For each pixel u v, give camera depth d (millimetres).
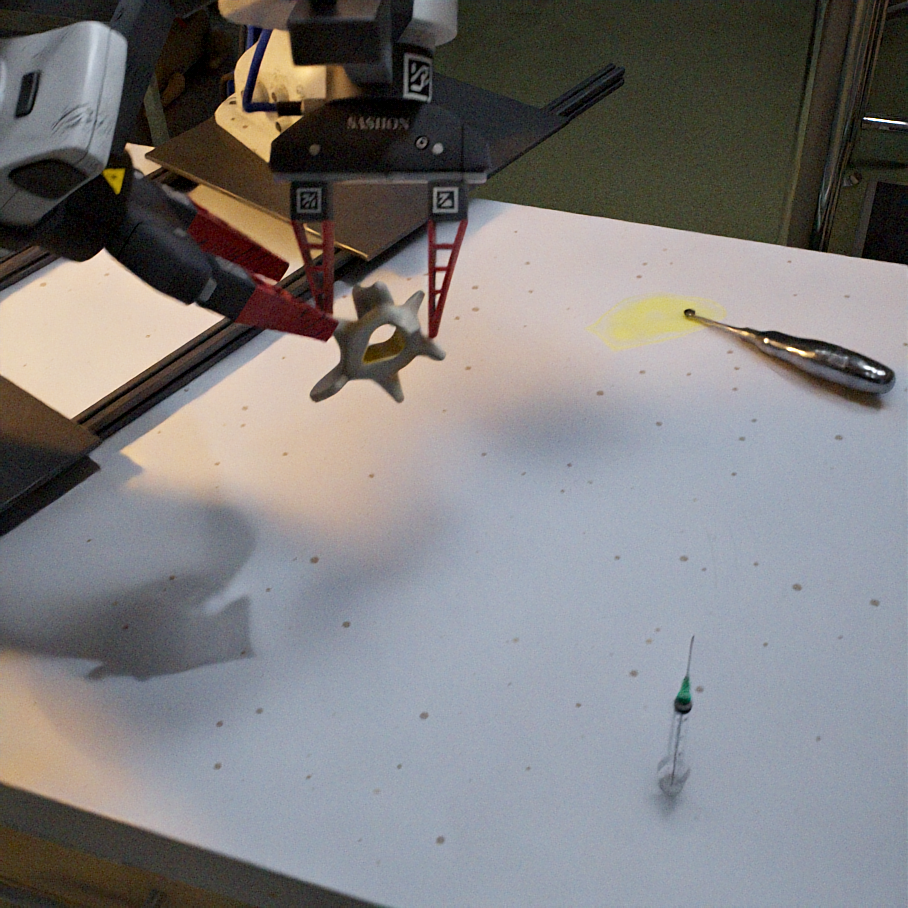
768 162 2804
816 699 750
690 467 899
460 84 1285
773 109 2979
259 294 613
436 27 686
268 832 699
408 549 851
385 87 681
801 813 695
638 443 920
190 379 989
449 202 703
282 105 712
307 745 740
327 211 711
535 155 2866
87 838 741
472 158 698
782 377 968
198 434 946
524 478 897
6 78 530
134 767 734
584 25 3352
